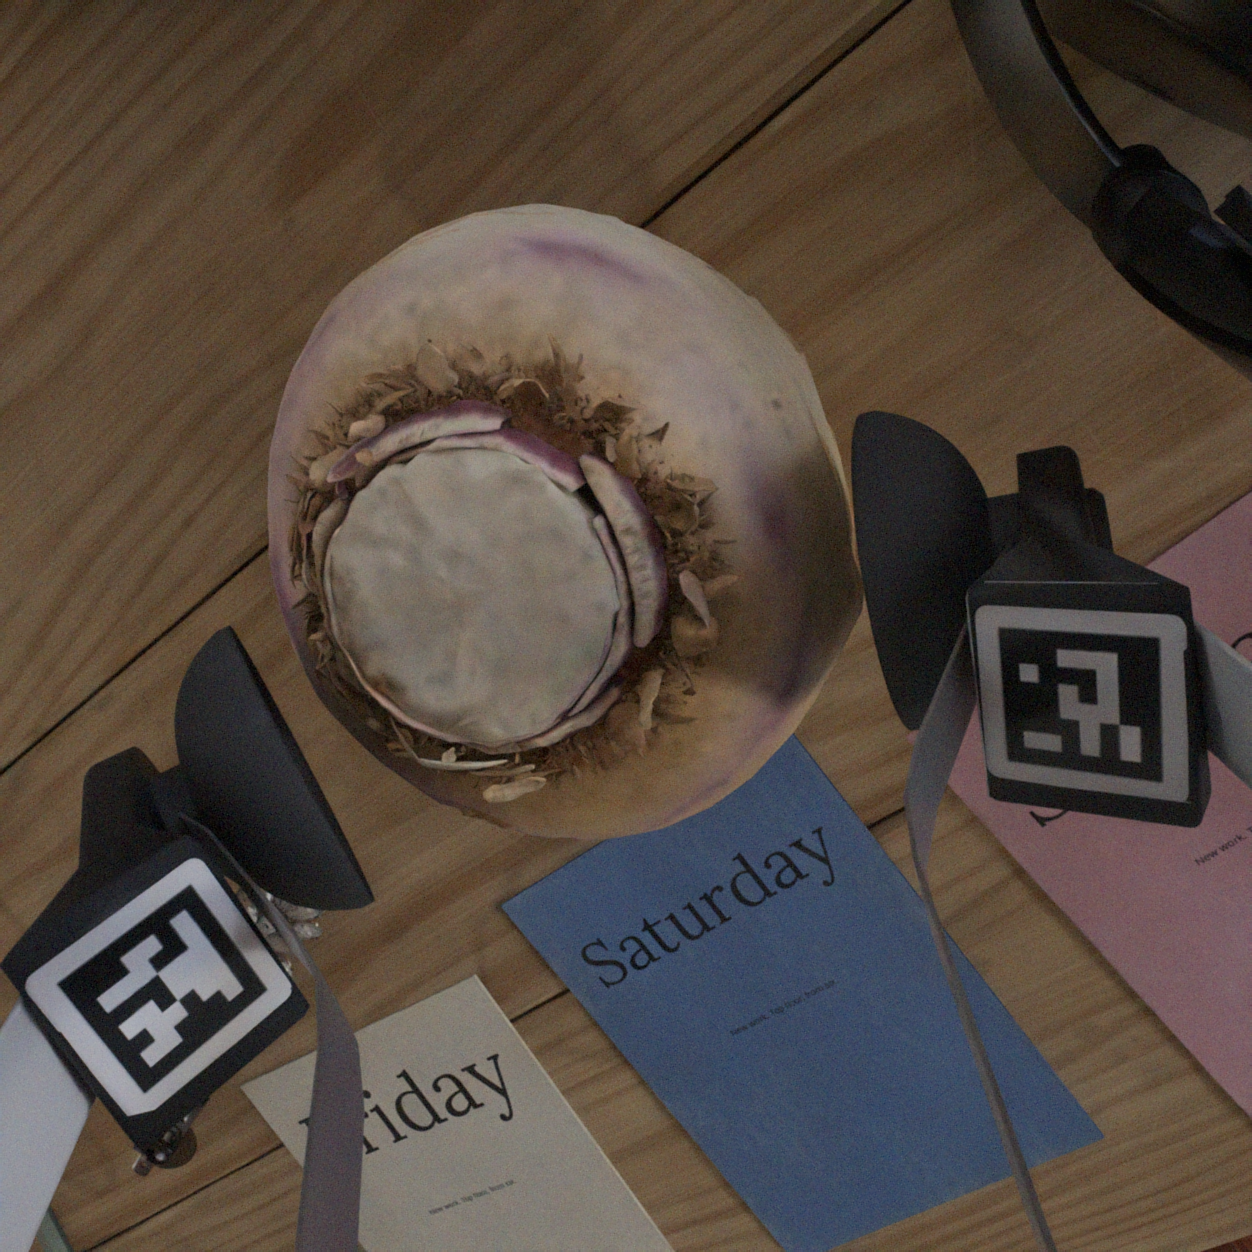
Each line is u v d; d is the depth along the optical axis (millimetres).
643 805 142
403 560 125
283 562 143
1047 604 96
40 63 274
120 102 272
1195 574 247
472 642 125
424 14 249
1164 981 279
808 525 134
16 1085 92
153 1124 101
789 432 134
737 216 247
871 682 273
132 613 318
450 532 123
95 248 286
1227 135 221
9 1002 379
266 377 286
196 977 104
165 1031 102
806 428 139
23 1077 93
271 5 257
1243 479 240
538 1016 330
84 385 299
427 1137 352
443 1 248
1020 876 280
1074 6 162
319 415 133
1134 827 268
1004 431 248
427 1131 351
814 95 236
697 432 125
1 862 360
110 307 290
